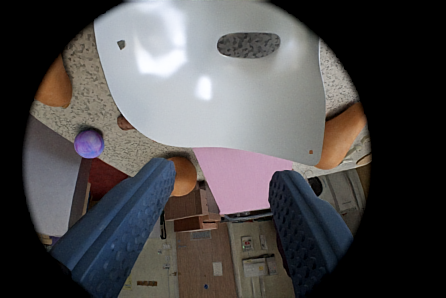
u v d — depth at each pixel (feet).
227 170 0.556
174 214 1.236
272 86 0.353
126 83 0.245
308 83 0.314
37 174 1.671
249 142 0.425
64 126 0.568
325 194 6.179
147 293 7.717
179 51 0.280
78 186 2.159
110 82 0.225
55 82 0.297
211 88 0.353
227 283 7.142
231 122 0.408
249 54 0.398
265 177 0.582
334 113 0.642
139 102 0.275
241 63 0.329
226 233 8.162
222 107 0.384
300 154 0.382
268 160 0.517
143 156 0.855
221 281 7.243
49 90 0.297
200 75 0.329
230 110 0.393
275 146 0.408
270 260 6.950
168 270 8.028
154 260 8.415
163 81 0.286
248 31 0.275
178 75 0.299
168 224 9.105
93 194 9.441
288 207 0.165
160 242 8.771
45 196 1.643
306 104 0.340
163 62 0.271
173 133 0.342
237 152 0.494
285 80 0.334
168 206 1.299
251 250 7.416
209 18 0.268
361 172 5.565
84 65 0.371
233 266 7.415
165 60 0.272
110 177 7.178
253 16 0.260
